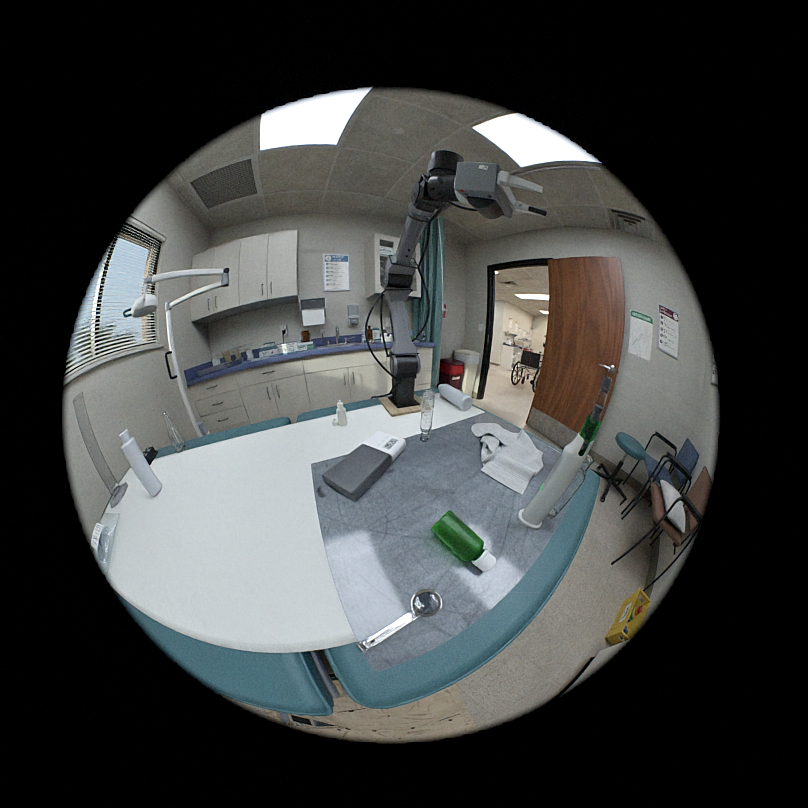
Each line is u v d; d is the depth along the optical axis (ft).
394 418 1.576
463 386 8.388
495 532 0.574
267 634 0.177
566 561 0.343
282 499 0.755
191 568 0.246
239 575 0.347
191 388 2.817
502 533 0.562
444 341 8.079
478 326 7.454
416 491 0.832
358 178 1.923
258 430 1.389
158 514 0.350
